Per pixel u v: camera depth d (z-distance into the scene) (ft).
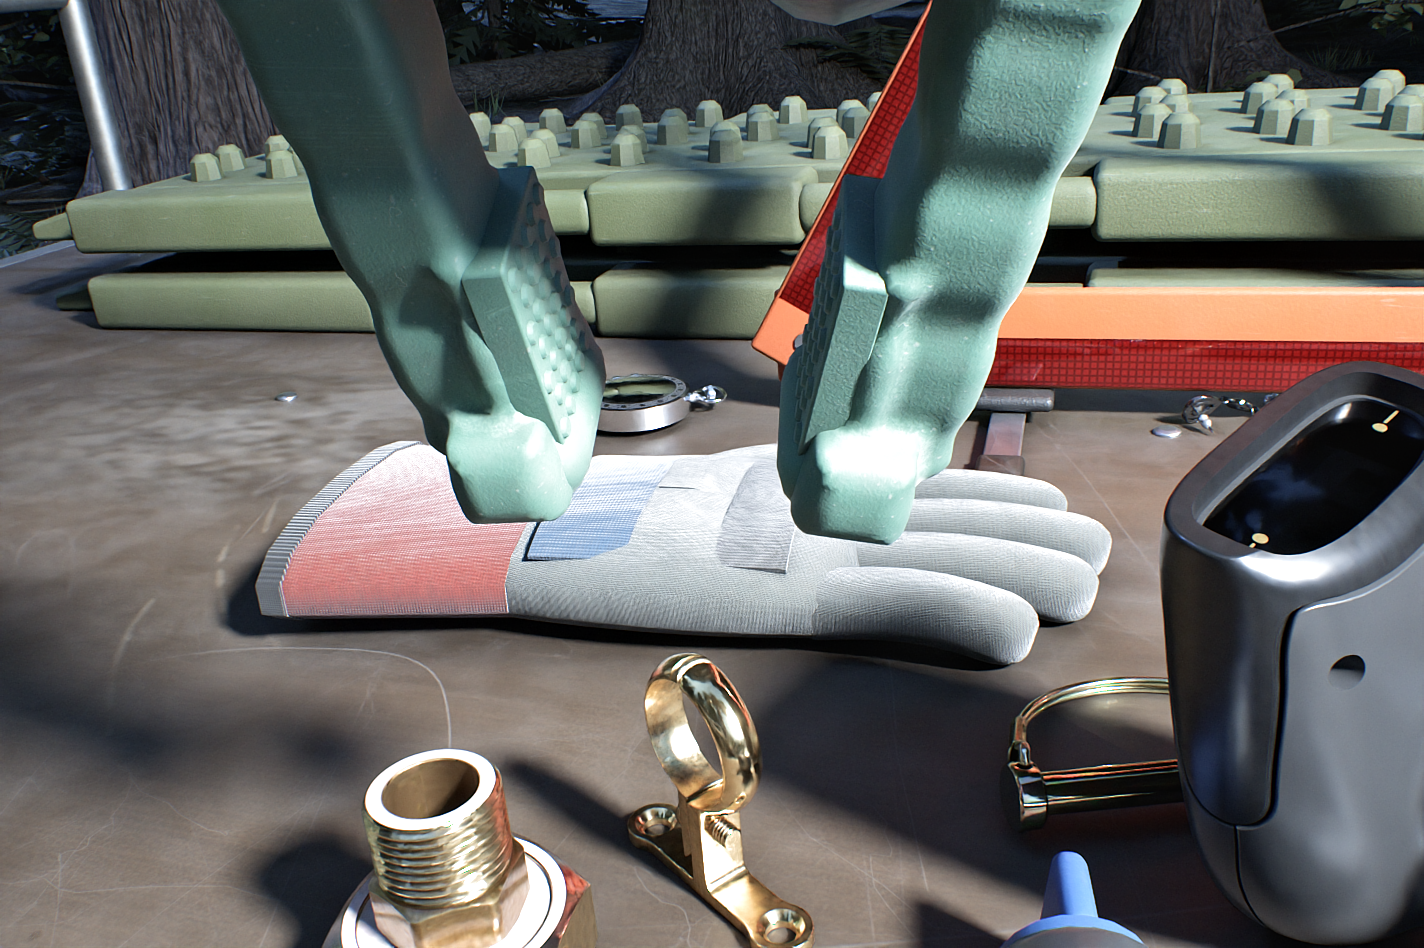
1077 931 0.653
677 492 1.258
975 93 0.394
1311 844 0.683
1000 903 0.836
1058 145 0.406
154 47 10.698
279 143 2.805
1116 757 0.974
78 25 3.623
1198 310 1.550
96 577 1.444
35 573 1.468
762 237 2.047
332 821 0.978
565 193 2.141
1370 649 0.638
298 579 1.208
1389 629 0.640
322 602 1.210
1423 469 0.669
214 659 1.238
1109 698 1.050
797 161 2.160
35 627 1.336
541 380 0.507
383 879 0.734
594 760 1.027
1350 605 0.626
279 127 0.430
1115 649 1.121
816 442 0.513
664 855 0.894
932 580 1.101
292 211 2.315
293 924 0.872
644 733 1.058
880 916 0.834
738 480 1.287
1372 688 0.646
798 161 2.159
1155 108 2.086
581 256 2.353
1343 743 0.654
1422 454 0.690
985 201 0.428
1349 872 0.689
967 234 0.437
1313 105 2.318
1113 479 1.469
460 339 0.494
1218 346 1.560
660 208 2.082
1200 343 1.565
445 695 1.140
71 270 3.270
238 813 0.998
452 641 1.234
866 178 0.496
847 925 0.829
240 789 1.028
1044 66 0.385
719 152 2.212
